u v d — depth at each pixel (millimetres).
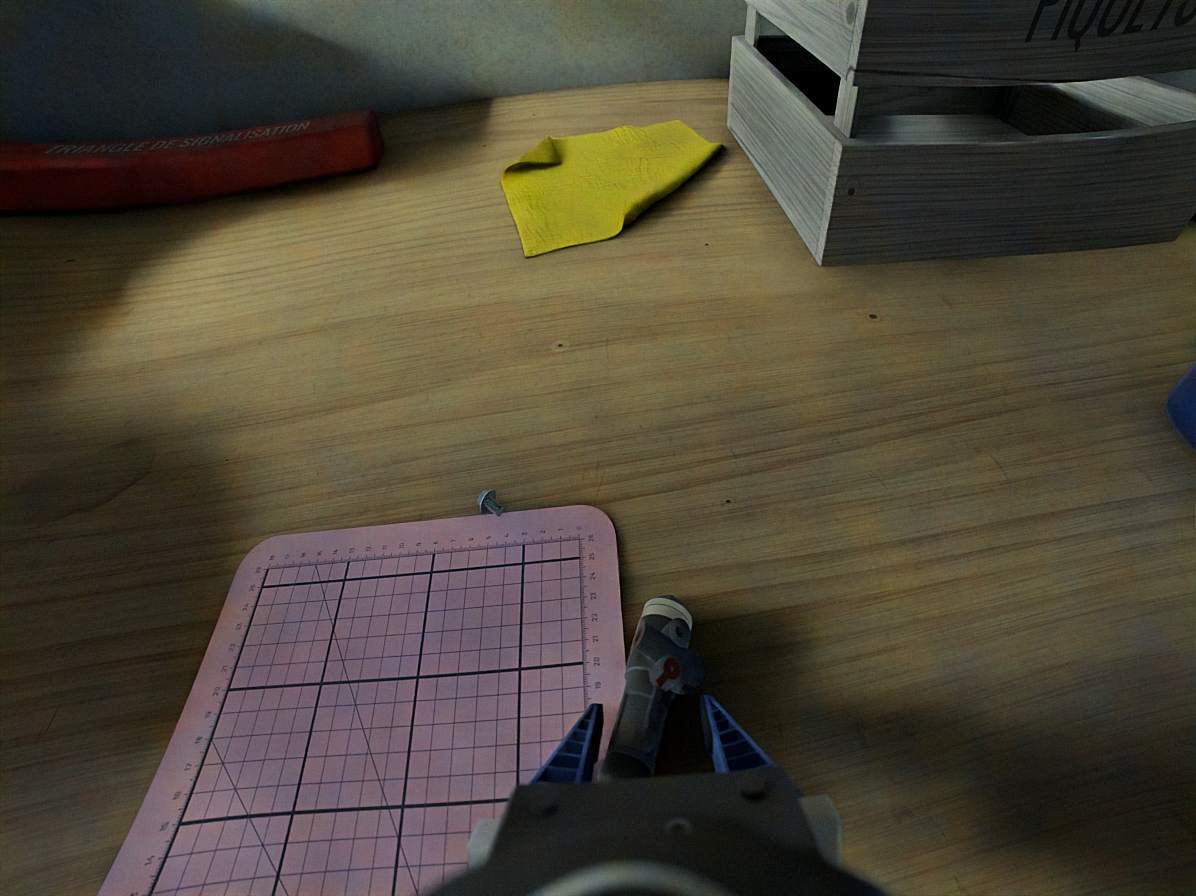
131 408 364
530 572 278
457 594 271
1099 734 224
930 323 406
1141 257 472
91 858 202
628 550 289
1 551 291
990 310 418
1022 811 207
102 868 200
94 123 673
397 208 536
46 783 218
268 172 570
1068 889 191
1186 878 193
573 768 183
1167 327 405
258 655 249
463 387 367
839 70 371
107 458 334
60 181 537
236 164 558
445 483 317
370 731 229
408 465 326
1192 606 260
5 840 207
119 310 442
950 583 272
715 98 715
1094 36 360
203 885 193
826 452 327
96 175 538
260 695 238
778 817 104
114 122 675
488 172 578
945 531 292
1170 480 310
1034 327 405
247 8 626
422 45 685
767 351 384
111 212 562
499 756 225
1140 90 497
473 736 229
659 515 302
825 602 269
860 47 343
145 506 309
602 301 422
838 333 397
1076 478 313
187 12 620
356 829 206
